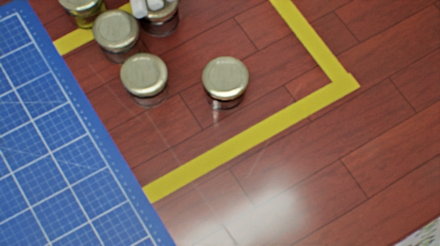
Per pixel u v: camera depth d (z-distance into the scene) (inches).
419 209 25.13
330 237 24.69
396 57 27.48
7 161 25.50
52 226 24.60
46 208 24.85
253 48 27.55
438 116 26.53
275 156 25.83
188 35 27.73
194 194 25.23
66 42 27.53
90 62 27.22
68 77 26.84
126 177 25.33
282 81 27.01
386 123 26.39
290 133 26.19
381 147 26.02
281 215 24.98
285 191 25.32
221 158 25.76
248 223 24.85
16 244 24.34
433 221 24.87
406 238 24.67
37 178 25.27
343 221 24.92
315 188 25.38
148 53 24.81
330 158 25.83
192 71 27.13
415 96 26.84
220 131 26.18
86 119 26.18
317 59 27.38
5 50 27.25
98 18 25.29
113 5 28.22
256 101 26.67
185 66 27.21
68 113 26.26
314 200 25.20
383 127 26.33
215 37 27.72
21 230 24.53
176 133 26.13
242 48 27.54
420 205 25.18
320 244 24.59
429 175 25.62
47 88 26.65
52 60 27.11
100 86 26.83
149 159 25.72
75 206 24.89
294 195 25.27
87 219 24.72
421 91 26.92
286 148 25.96
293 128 26.27
